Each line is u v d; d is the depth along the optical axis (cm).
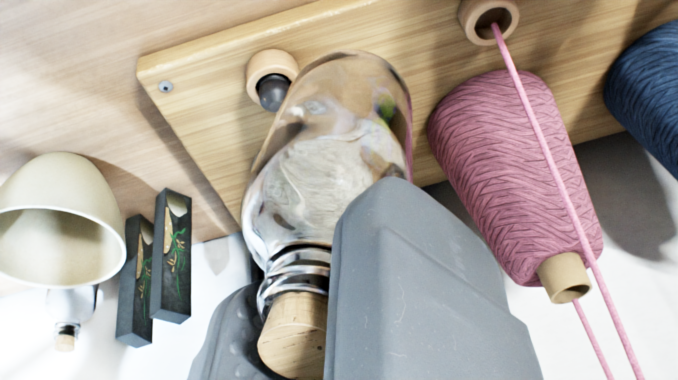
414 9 32.3
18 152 38.1
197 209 46.3
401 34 33.5
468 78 37.2
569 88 39.5
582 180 33.4
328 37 32.8
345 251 8.7
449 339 7.7
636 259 39.9
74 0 30.1
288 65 32.2
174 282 38.8
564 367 36.7
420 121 39.7
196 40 33.1
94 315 48.6
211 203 45.9
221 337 10.7
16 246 38.8
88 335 47.5
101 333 47.3
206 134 37.4
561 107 41.0
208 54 32.4
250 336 11.0
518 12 31.4
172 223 41.8
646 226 41.3
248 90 32.7
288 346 9.3
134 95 36.0
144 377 43.8
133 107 36.8
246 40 32.1
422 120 39.7
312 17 31.7
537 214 31.1
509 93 35.3
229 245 49.8
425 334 7.4
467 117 35.8
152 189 43.4
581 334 37.8
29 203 32.4
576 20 34.7
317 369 9.6
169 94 34.2
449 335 7.8
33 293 51.9
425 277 8.3
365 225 8.8
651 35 35.7
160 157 40.8
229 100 35.4
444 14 32.9
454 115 36.6
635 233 41.2
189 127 36.6
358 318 7.4
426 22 33.1
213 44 32.4
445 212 10.7
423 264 8.5
